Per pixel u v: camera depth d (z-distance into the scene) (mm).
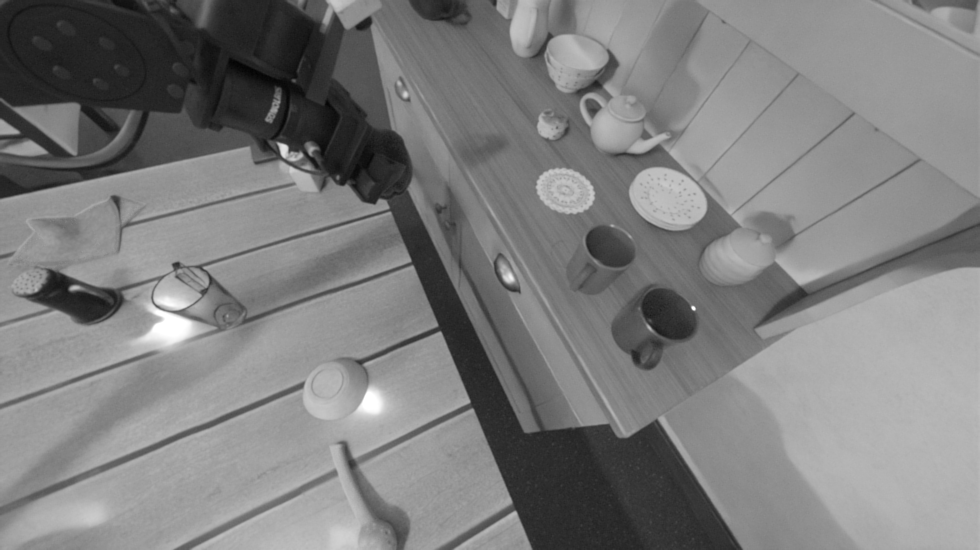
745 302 556
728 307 548
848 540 684
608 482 1155
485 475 515
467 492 502
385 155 373
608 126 642
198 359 557
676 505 1141
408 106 951
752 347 517
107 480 469
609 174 674
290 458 502
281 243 677
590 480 1153
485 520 487
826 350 594
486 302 978
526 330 705
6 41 158
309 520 469
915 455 532
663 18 630
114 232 649
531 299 611
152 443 495
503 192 624
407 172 389
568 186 645
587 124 745
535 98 773
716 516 1038
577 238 588
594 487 1144
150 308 590
